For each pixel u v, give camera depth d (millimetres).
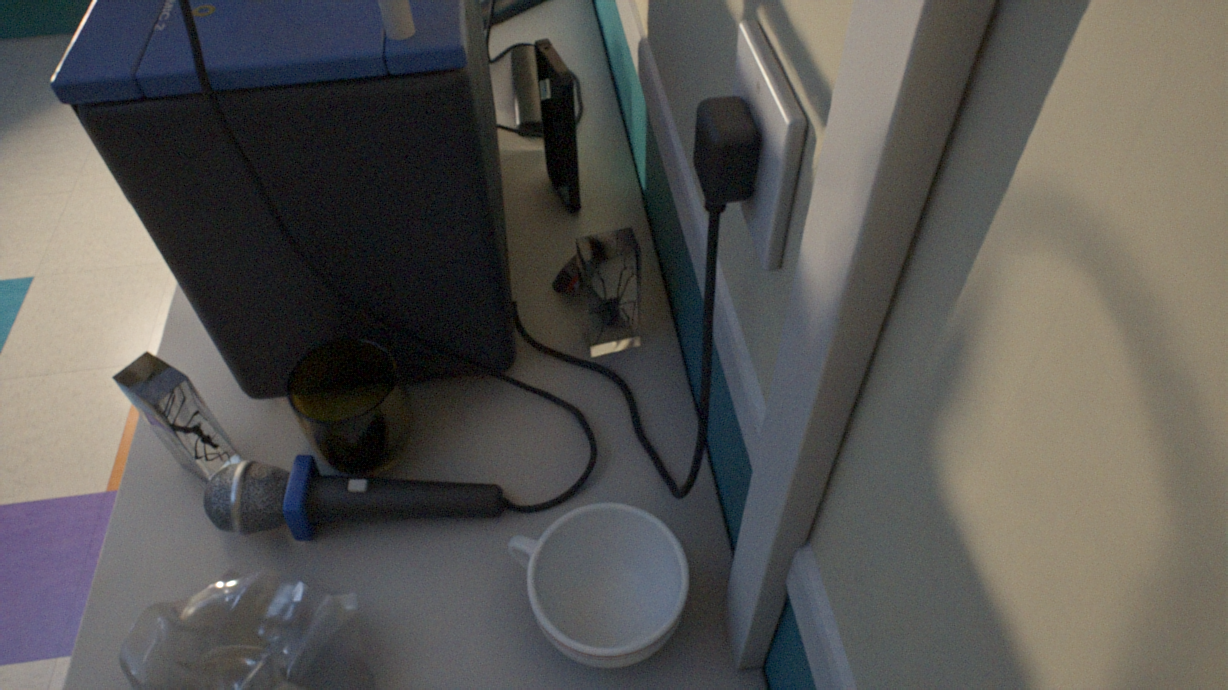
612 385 676
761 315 437
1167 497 157
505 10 1050
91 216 1999
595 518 543
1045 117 181
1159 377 156
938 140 218
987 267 211
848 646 358
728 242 492
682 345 705
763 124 361
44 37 2537
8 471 1534
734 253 480
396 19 446
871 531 314
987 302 213
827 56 302
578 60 994
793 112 331
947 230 229
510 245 786
